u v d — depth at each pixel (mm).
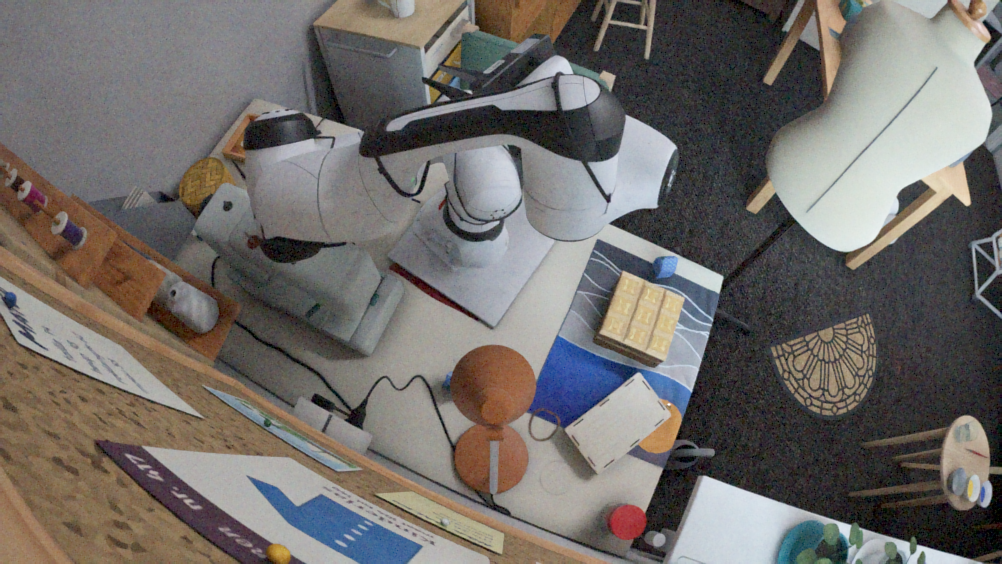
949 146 554
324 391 1011
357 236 527
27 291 191
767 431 1713
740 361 1815
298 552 135
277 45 1305
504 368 655
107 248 392
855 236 900
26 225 391
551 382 1029
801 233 2036
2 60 464
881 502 1571
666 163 479
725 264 1964
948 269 2011
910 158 650
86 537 61
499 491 933
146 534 82
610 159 436
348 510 242
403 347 1050
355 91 1642
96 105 771
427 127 436
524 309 1085
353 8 1379
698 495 758
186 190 1139
